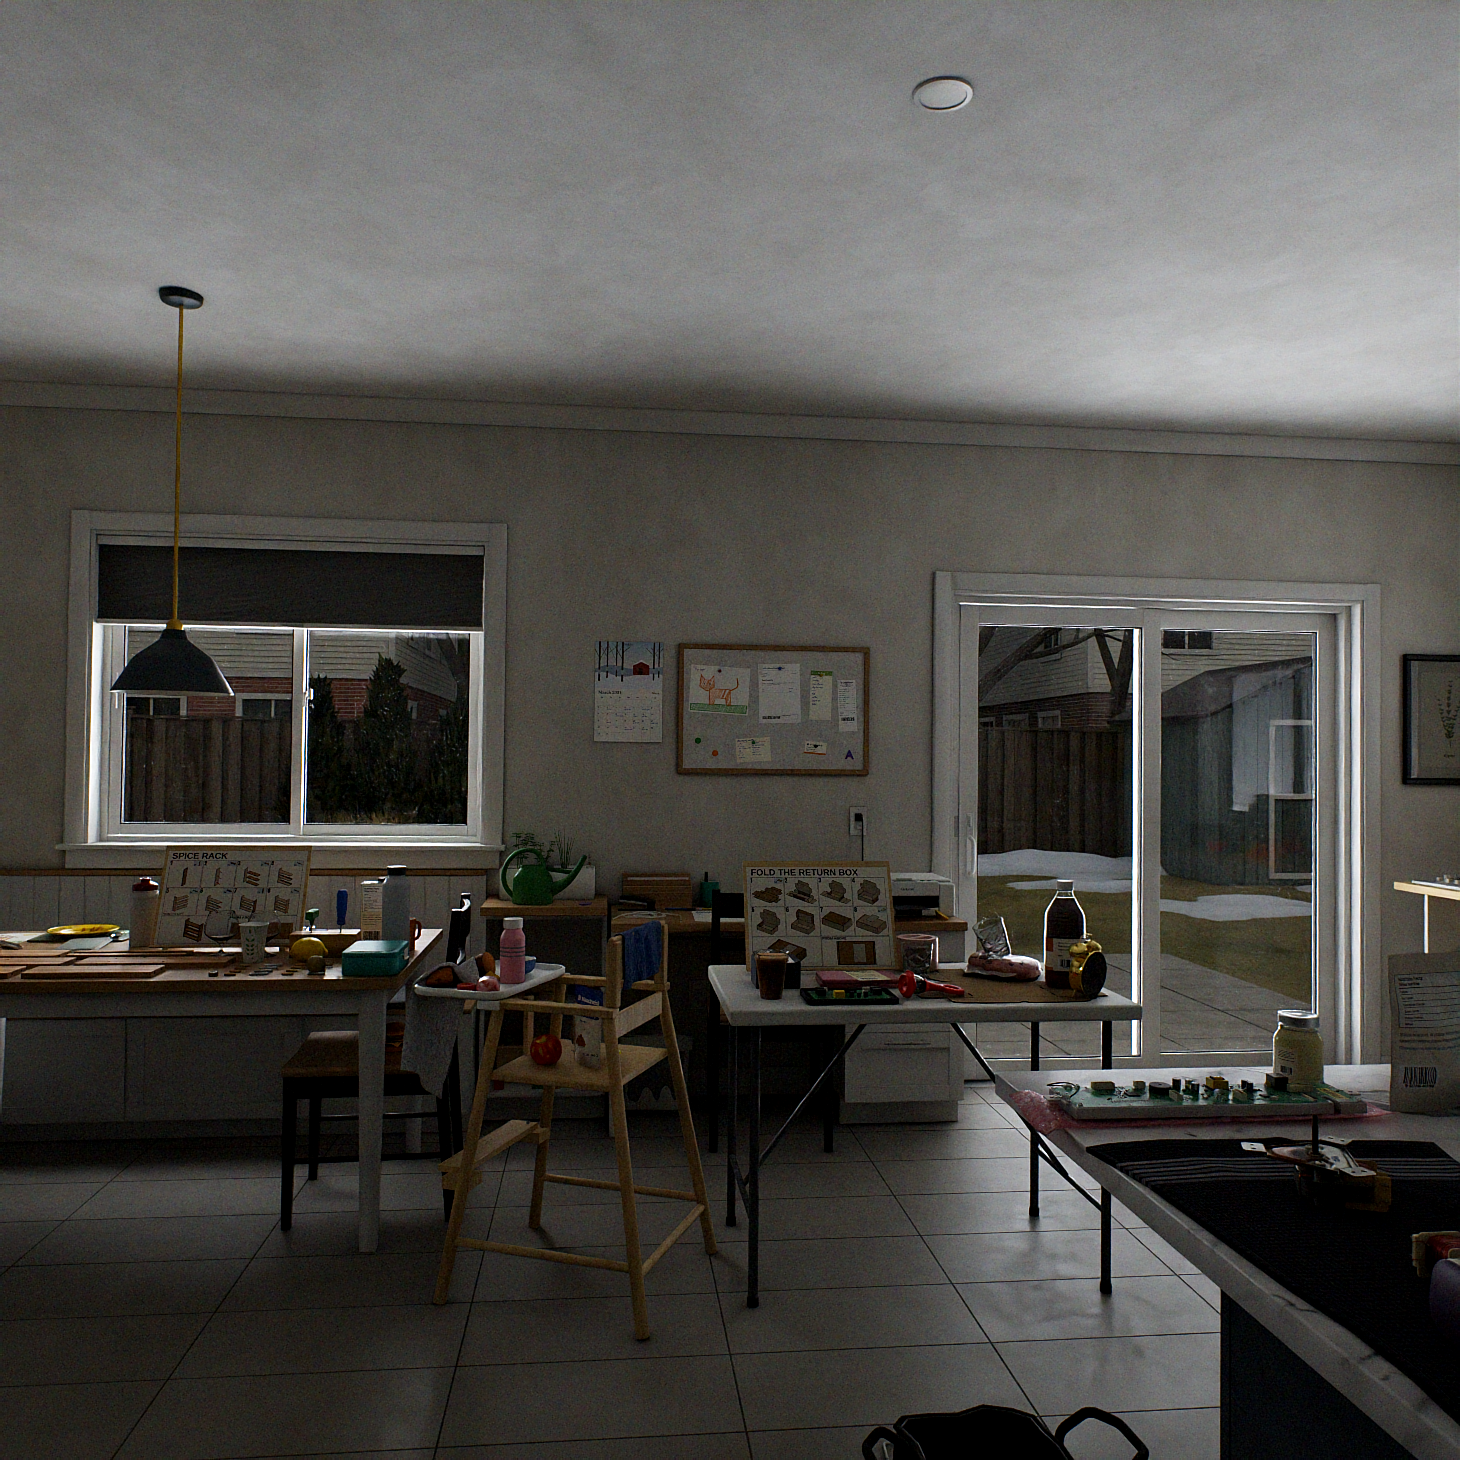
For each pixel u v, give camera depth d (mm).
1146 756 4985
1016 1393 2495
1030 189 2828
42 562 4443
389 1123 4164
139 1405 2413
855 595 4782
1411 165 2695
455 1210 2878
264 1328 2741
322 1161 3325
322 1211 3443
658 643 4688
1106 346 3892
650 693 4681
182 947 3523
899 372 4177
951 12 2161
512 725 4622
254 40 2269
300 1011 3161
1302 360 4006
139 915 3591
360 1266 3077
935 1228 3368
